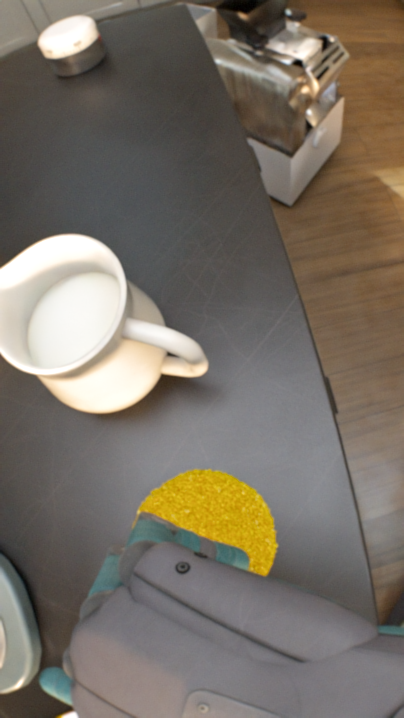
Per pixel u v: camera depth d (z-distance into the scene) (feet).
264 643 0.320
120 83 1.439
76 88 1.466
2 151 1.434
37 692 0.978
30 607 1.015
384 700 0.246
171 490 1.071
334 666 0.288
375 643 0.298
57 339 0.958
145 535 0.443
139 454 1.112
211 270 1.204
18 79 1.547
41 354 0.955
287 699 0.280
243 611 0.339
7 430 1.174
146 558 0.391
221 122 1.327
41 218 1.326
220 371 1.135
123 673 0.349
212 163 1.290
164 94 1.393
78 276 0.988
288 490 1.044
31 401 1.184
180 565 0.379
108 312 0.957
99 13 5.398
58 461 1.135
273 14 2.889
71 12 5.235
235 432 1.094
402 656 0.274
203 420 1.112
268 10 2.804
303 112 3.270
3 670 0.926
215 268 1.204
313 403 1.086
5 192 1.378
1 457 1.158
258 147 3.923
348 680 0.273
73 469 1.125
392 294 4.219
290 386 1.103
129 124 1.375
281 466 1.060
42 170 1.377
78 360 0.790
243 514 1.034
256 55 3.093
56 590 1.053
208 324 1.169
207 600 0.353
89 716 0.369
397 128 4.689
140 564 0.390
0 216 1.355
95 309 0.963
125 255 1.250
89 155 1.363
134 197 1.295
